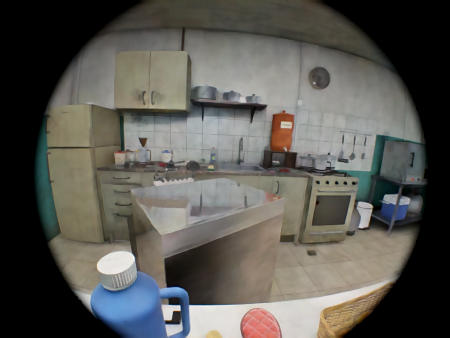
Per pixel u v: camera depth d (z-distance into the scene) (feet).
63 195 5.122
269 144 7.451
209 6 4.888
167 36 6.200
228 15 5.364
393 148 7.153
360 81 7.216
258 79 6.872
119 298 0.651
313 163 6.780
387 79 7.286
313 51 6.787
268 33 6.340
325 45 6.660
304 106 7.260
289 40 6.620
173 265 1.714
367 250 6.102
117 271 0.653
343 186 6.035
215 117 7.023
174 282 1.758
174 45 6.306
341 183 6.000
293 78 6.973
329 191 5.779
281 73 6.892
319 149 7.699
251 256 2.555
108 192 5.452
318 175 6.016
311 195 5.962
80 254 4.984
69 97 6.101
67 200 5.170
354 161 7.987
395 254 5.641
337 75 7.083
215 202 2.485
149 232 1.981
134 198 2.596
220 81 6.766
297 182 5.960
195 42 6.355
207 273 2.043
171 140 7.058
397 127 7.864
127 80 5.542
